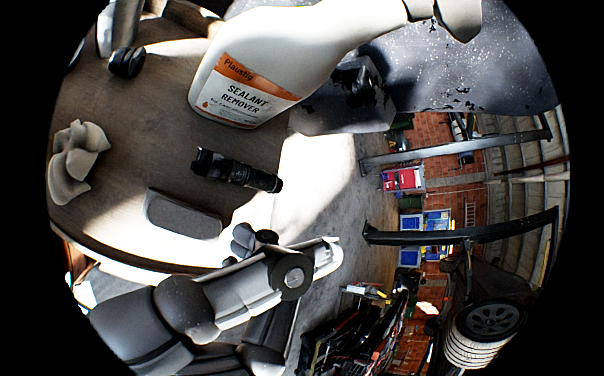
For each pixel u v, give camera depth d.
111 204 0.063
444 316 1.581
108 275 0.237
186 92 0.128
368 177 2.858
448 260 2.304
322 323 1.461
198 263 0.122
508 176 2.364
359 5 0.050
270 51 0.077
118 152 0.073
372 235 2.407
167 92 0.110
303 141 1.592
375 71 0.215
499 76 0.080
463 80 0.143
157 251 0.093
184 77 0.124
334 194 1.905
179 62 0.115
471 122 1.216
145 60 0.080
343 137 2.272
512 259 1.479
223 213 0.154
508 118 1.964
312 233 1.532
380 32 0.065
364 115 0.268
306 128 0.394
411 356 2.165
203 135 0.145
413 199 4.668
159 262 0.091
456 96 0.181
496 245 2.610
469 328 0.290
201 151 0.122
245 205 0.175
